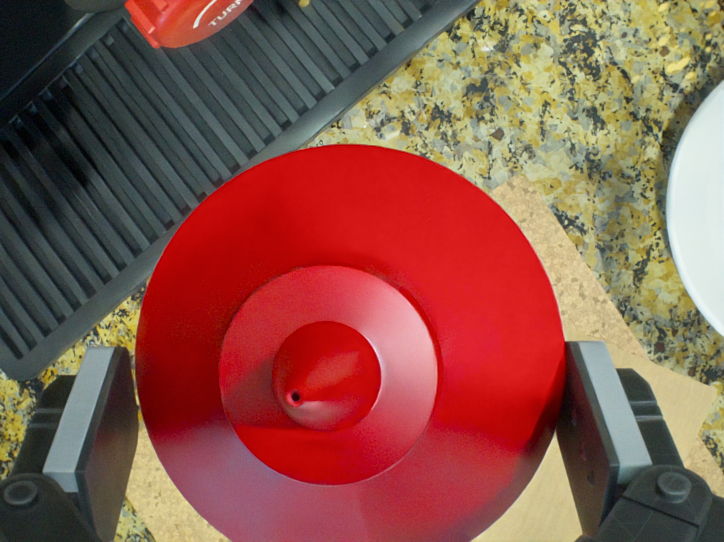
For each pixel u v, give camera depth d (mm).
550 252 505
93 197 527
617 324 502
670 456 158
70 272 525
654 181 500
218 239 180
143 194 523
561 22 503
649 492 144
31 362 530
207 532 536
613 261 505
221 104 509
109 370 172
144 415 187
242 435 160
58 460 151
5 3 524
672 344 502
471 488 175
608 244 505
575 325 505
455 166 514
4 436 556
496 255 177
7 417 555
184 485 184
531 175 509
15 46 524
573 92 504
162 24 317
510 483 179
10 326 531
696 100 496
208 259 179
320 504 170
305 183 180
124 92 522
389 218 174
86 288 530
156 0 310
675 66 496
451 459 170
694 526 137
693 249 458
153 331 184
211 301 174
